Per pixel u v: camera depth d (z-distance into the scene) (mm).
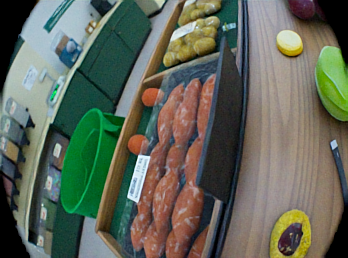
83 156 1237
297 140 181
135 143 584
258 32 287
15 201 1326
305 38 214
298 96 199
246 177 209
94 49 2004
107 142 877
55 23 1818
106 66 2204
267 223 169
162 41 839
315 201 138
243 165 218
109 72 2258
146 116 714
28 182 1598
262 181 194
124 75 2490
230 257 177
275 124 210
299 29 228
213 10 683
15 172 1237
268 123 217
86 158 1261
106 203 597
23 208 1446
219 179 168
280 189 175
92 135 1231
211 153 149
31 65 1566
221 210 198
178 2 946
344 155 124
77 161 1204
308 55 203
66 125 1752
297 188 161
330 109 138
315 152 159
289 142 188
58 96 1791
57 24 1861
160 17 3094
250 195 197
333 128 147
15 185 1263
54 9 1721
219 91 162
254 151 216
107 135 897
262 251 157
